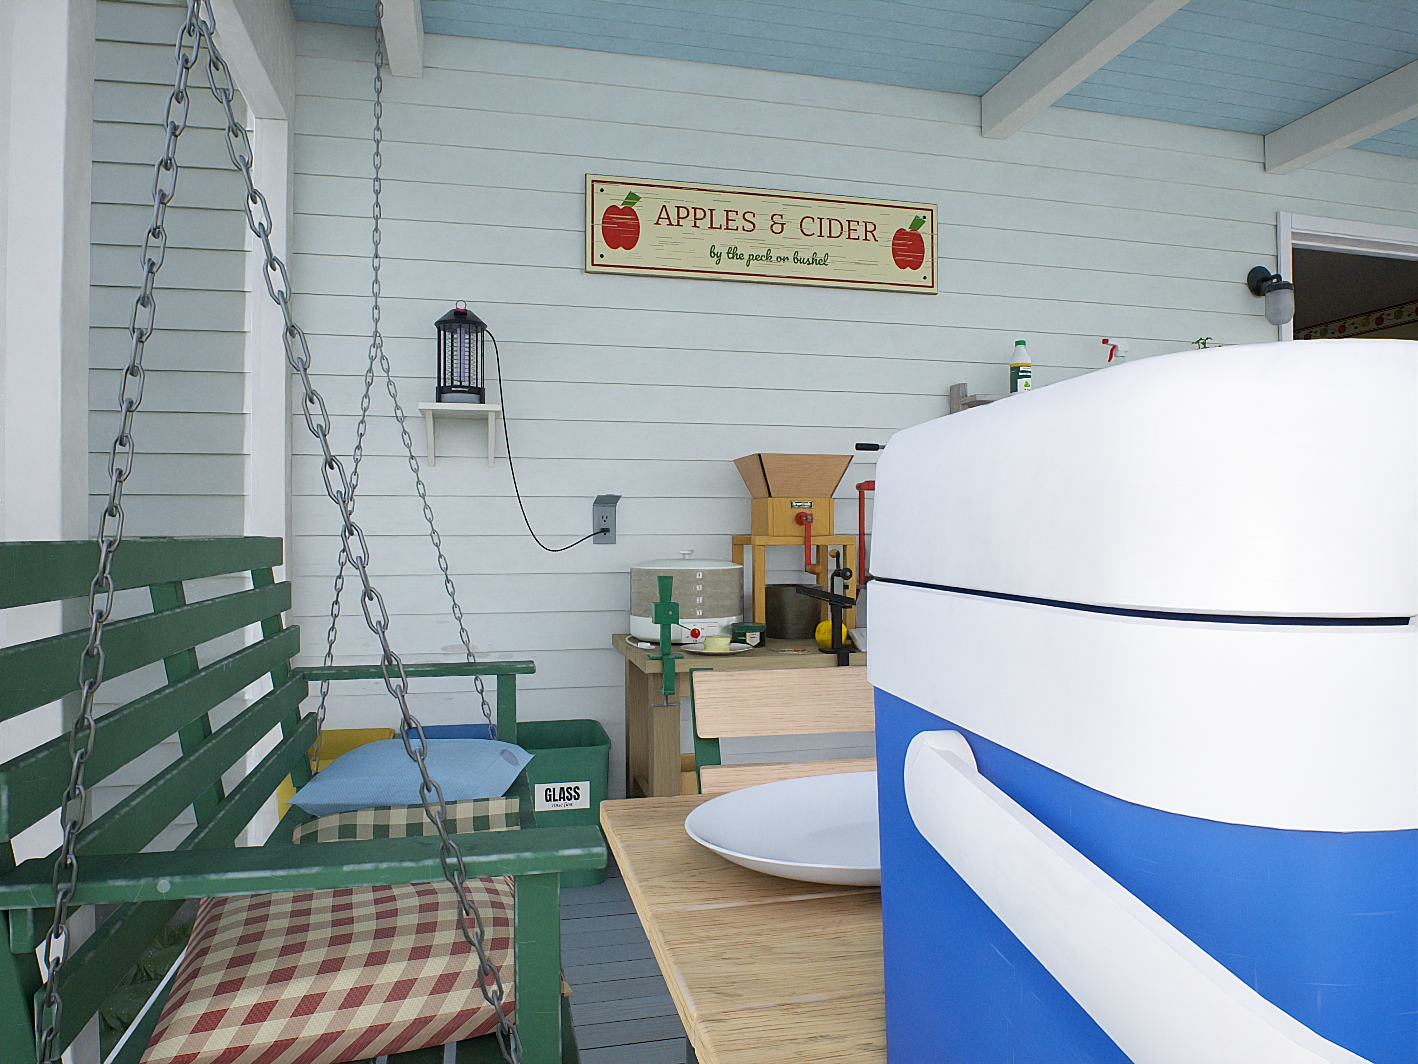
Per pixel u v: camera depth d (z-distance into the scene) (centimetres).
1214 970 13.5
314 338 264.2
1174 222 329.9
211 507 257.9
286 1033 80.7
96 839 84.5
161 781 102.6
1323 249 362.5
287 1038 80.5
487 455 274.6
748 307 292.9
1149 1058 14.2
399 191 269.2
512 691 195.2
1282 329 338.0
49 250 116.6
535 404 278.1
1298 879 15.5
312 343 263.9
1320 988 15.5
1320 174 345.4
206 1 71.5
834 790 66.3
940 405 308.7
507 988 88.1
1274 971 15.7
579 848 80.8
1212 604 16.0
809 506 266.2
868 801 65.9
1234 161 336.2
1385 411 15.4
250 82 231.3
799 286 297.5
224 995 81.7
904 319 305.0
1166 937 14.5
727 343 291.4
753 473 268.0
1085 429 18.7
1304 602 15.3
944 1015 25.9
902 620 28.0
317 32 263.6
